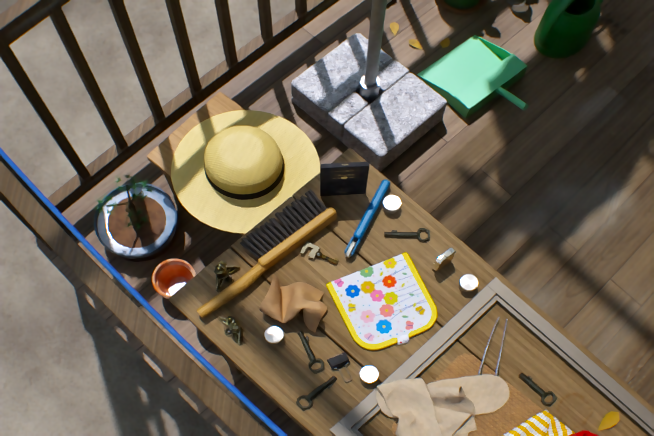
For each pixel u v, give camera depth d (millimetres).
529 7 2518
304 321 1411
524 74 2424
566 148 2336
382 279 1453
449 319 1435
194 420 2475
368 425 1366
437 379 1393
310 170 2030
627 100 2401
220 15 2001
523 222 2250
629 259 2214
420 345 1418
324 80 2267
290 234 1481
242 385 2076
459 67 2426
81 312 2594
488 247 2222
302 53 2437
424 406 1362
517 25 2490
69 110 2863
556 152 2330
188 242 2215
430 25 2482
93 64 2934
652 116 2383
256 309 1438
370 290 1445
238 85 2394
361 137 2205
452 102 2359
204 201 1992
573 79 2422
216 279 1438
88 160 2791
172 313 2143
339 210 1507
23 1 1440
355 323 1423
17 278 2631
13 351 2539
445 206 2264
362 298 1440
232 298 1425
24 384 2500
